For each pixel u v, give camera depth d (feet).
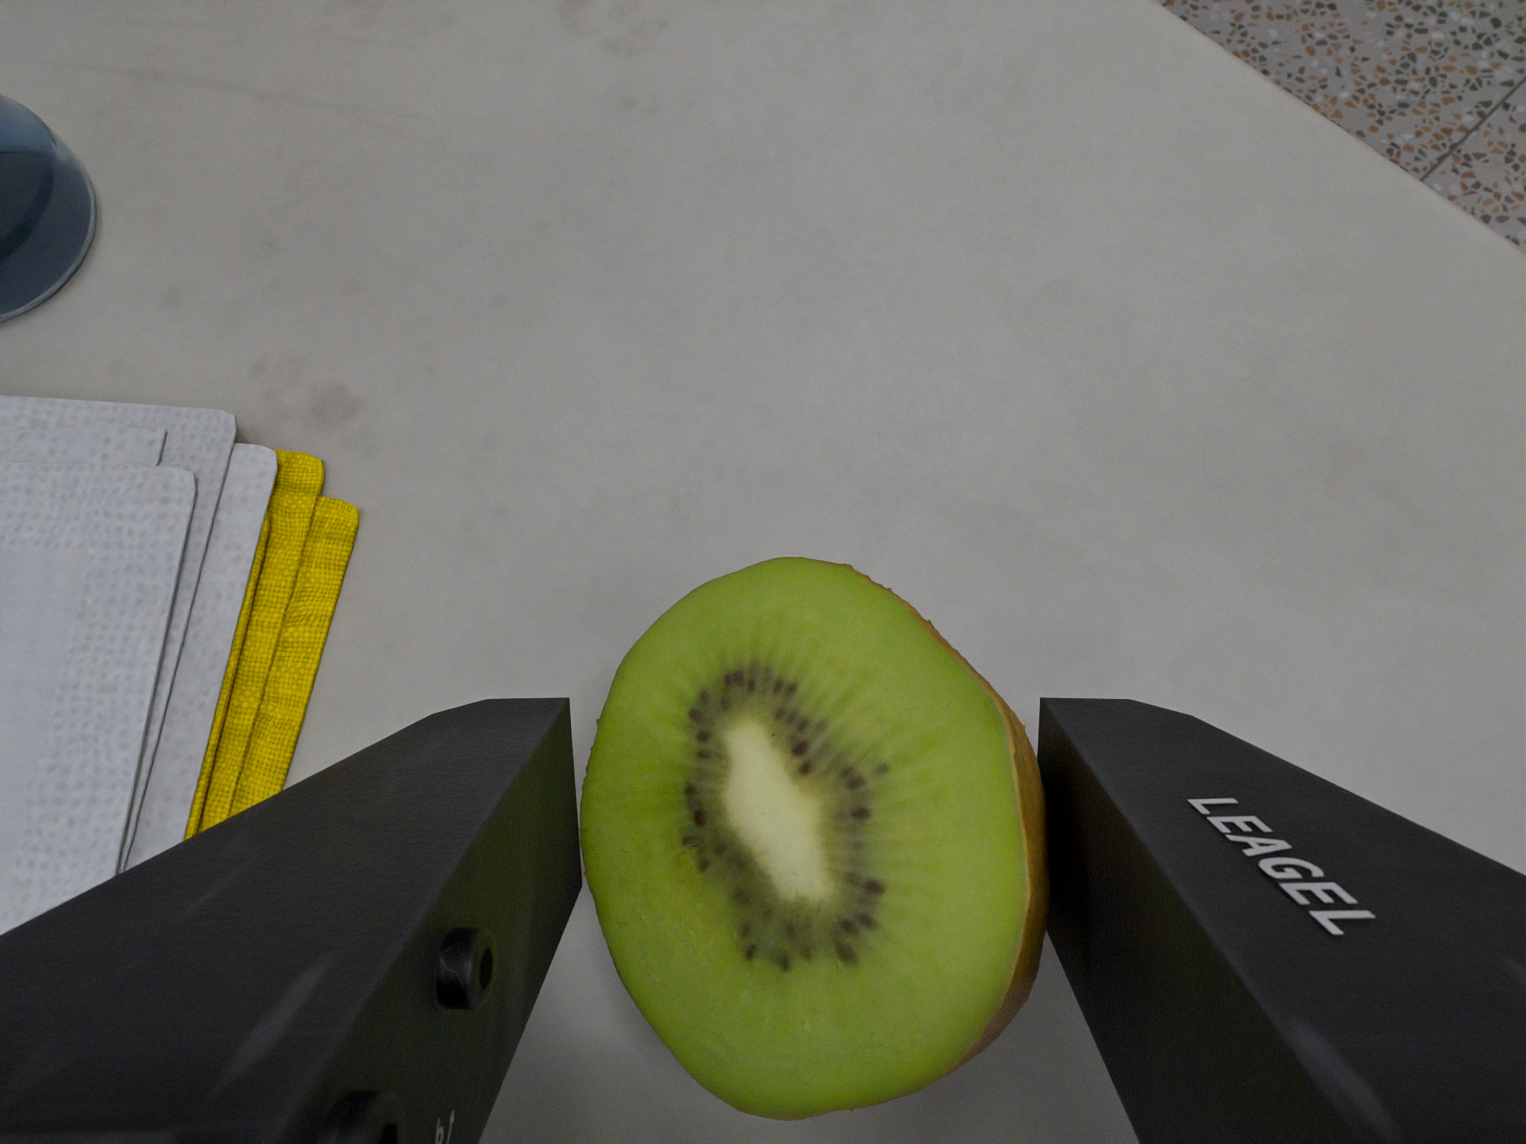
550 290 0.519
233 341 0.521
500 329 0.514
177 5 0.588
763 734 0.341
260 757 0.453
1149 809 0.266
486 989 0.238
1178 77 0.535
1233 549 0.460
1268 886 0.227
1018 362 0.493
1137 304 0.498
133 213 0.548
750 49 0.556
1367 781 0.428
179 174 0.553
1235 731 0.437
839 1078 0.288
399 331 0.517
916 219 0.519
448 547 0.481
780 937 0.313
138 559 0.458
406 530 0.485
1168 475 0.472
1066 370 0.490
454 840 0.258
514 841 0.294
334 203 0.542
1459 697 0.436
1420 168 3.849
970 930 0.281
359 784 0.295
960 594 0.461
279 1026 0.187
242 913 0.226
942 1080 0.404
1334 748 0.432
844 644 0.336
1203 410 0.480
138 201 0.550
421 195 0.541
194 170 0.554
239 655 0.463
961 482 0.476
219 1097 0.169
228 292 0.530
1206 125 0.526
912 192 0.524
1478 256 0.495
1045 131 0.530
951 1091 0.402
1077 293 0.502
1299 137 0.521
